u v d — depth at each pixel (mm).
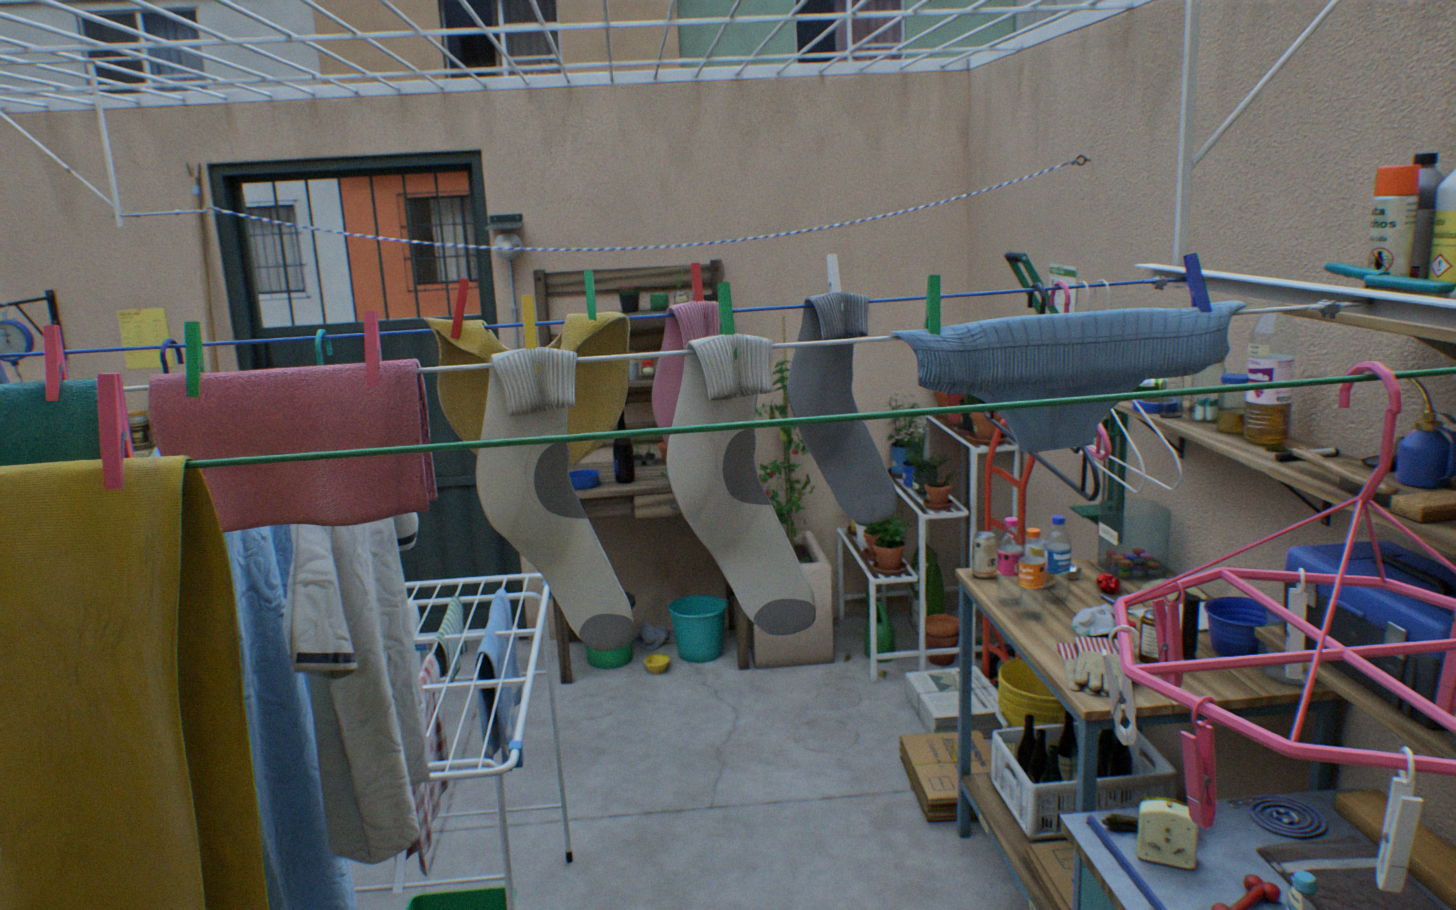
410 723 1437
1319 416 2225
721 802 3387
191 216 4186
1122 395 666
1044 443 1040
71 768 649
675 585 4710
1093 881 2082
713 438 991
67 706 641
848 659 4368
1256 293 1197
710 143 4276
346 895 1546
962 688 3019
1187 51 1322
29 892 654
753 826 3249
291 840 1487
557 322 1282
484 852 3185
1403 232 1747
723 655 4473
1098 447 1246
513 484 983
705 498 1002
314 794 1496
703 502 1003
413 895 3000
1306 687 629
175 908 686
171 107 4087
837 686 4140
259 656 1417
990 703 3726
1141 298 2970
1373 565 1858
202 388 934
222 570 674
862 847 3116
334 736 1263
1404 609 1680
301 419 941
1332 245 2146
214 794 712
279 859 1471
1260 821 2054
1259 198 2382
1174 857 1939
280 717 1451
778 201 4351
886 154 4340
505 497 985
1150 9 2805
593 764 3656
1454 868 1845
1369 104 2012
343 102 4131
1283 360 2173
